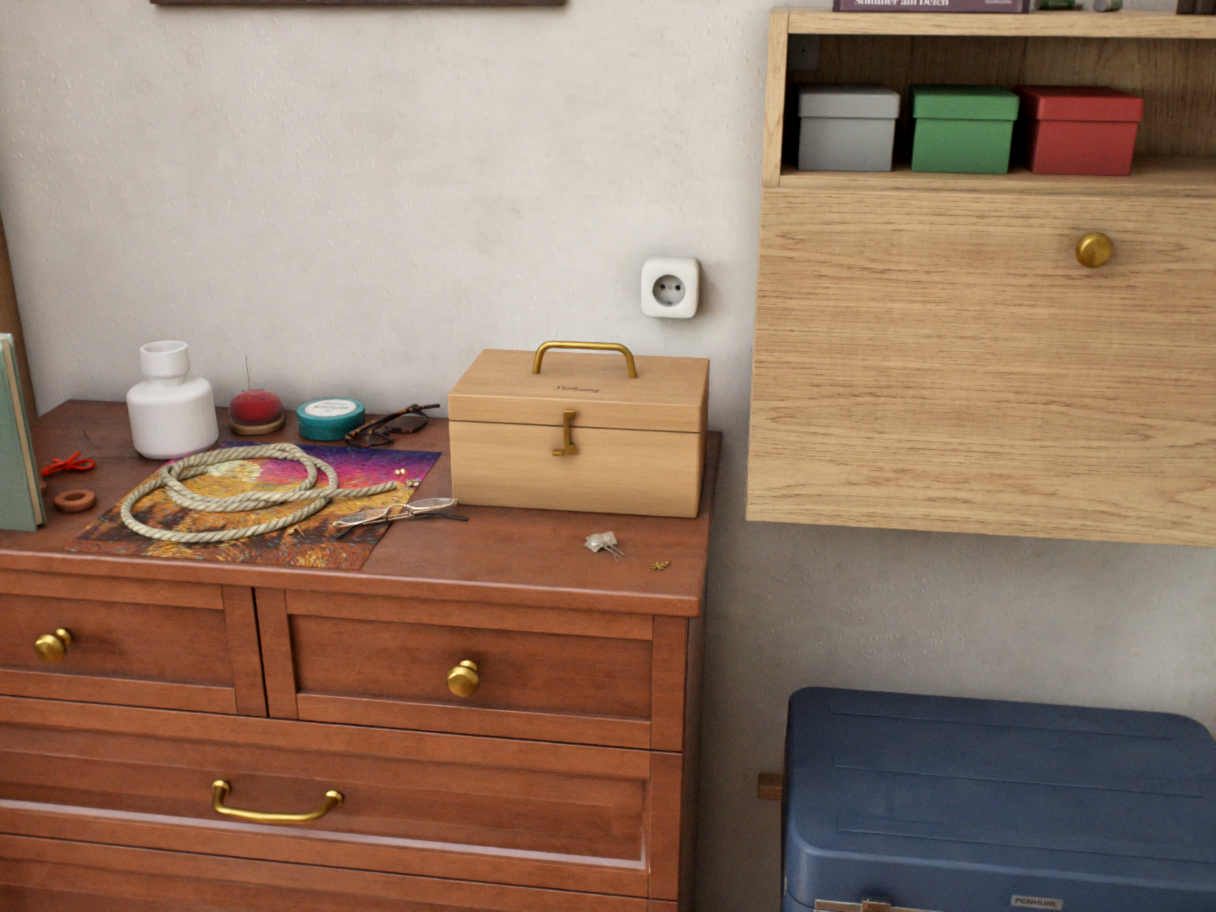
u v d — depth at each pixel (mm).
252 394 1530
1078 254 1134
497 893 1314
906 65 1342
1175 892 1193
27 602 1266
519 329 1536
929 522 1283
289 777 1296
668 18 1374
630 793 1249
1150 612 1560
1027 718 1454
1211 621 1554
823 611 1624
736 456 1559
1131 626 1571
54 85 1501
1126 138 1183
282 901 1368
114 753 1320
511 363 1382
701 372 1352
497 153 1457
